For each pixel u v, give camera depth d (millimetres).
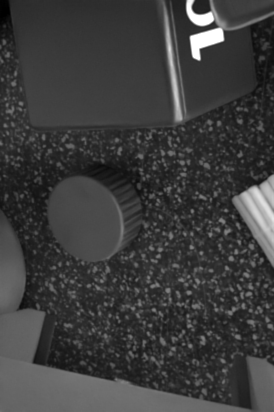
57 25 341
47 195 451
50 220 433
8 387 106
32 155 449
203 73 342
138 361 452
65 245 432
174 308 433
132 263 438
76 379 110
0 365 109
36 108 356
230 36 360
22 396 105
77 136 433
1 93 448
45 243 460
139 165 421
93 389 109
